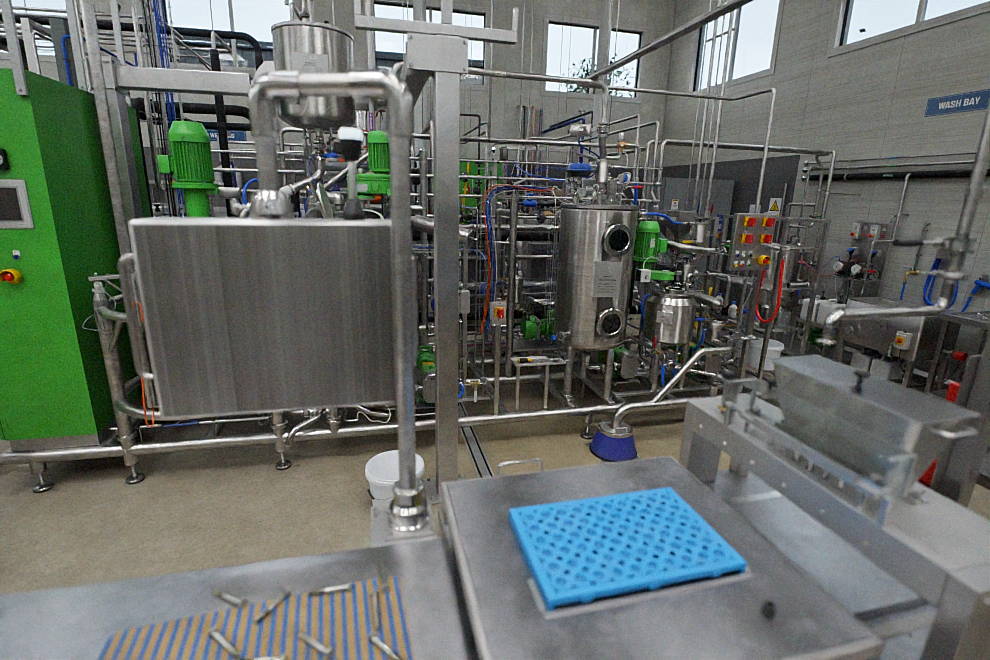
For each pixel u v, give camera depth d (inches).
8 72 90.50
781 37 249.15
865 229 205.76
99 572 87.41
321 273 47.09
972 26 168.21
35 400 106.34
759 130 266.70
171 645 37.51
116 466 121.48
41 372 105.20
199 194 114.40
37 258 99.54
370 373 50.87
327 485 116.39
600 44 243.31
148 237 42.74
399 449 51.31
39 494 109.17
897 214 192.11
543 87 326.60
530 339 178.46
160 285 43.97
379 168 113.65
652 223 145.34
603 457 130.99
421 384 139.26
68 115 104.44
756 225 137.66
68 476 116.49
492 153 330.47
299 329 47.97
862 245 207.49
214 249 44.28
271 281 46.18
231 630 39.05
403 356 48.27
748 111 273.87
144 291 43.78
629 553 41.47
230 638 38.33
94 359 111.42
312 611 41.15
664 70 343.71
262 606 41.47
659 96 347.81
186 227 43.26
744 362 151.47
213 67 150.43
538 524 44.92
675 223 153.96
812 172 235.33
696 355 133.51
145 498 109.21
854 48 210.86
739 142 281.79
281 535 98.83
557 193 328.45
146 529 99.16
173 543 95.48
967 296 174.06
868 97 206.45
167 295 44.33
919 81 186.33
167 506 106.70
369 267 48.03
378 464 111.75
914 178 190.03
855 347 217.40
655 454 134.37
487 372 194.35
